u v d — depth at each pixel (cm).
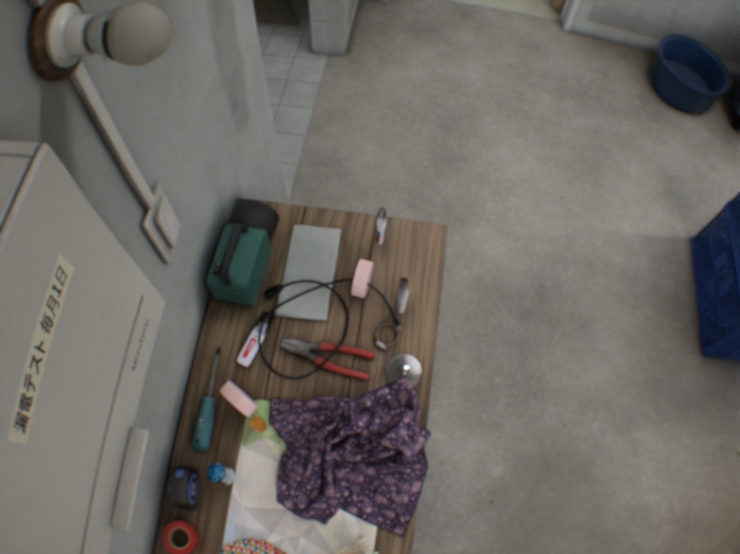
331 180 215.9
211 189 100.3
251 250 101.8
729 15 222.6
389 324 105.4
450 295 198.1
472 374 186.8
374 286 109.3
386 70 241.0
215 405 98.7
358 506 92.3
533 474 173.5
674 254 208.8
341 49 240.6
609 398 184.4
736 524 165.4
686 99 232.2
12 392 30.2
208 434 94.1
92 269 39.4
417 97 234.9
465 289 199.3
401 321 106.6
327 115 229.1
